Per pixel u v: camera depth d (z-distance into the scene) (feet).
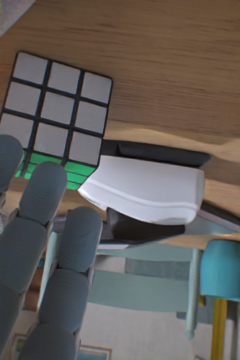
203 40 0.635
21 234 0.438
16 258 0.425
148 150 1.051
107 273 3.245
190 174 1.044
